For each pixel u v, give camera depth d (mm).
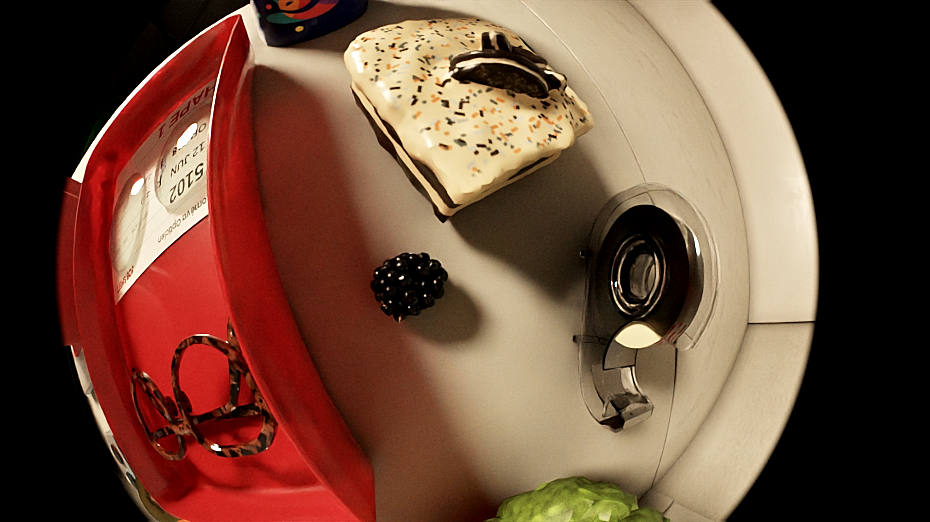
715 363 165
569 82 138
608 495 60
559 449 115
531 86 74
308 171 105
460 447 107
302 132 105
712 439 122
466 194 74
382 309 97
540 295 118
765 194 154
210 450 58
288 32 92
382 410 103
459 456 106
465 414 108
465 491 105
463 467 106
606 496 60
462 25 78
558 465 115
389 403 103
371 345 104
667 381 137
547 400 116
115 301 62
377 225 108
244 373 72
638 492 131
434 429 105
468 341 111
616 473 124
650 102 164
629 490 128
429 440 105
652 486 137
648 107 161
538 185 123
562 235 123
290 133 104
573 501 65
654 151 151
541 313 118
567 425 117
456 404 108
